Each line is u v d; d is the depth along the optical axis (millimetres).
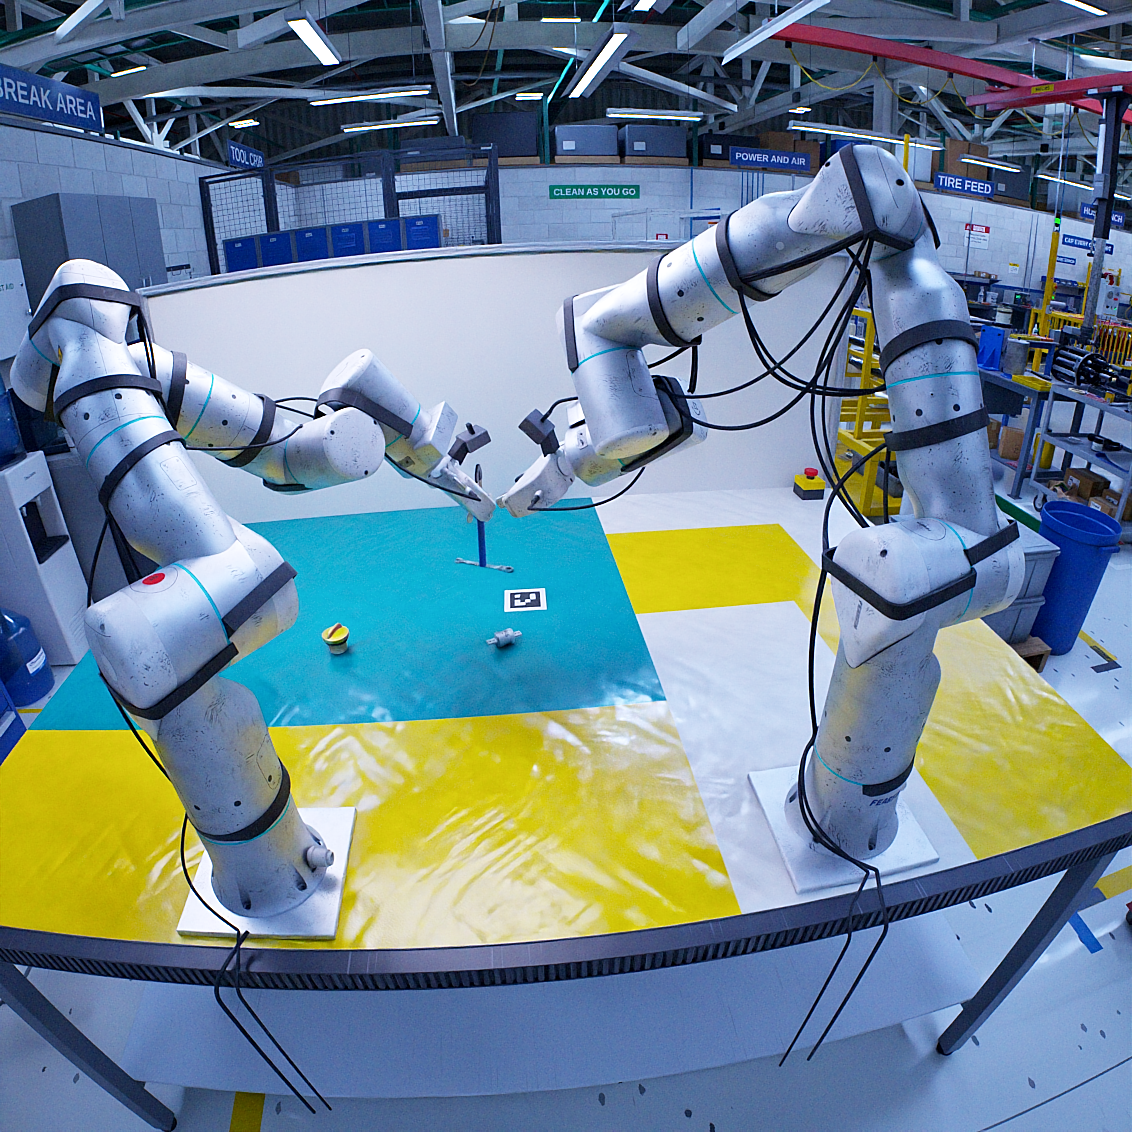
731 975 1253
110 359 604
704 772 921
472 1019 1191
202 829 652
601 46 4372
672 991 1232
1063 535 2305
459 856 805
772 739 972
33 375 634
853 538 629
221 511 645
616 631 1255
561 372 1678
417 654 1208
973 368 594
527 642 1233
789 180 8588
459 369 1650
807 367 1718
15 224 2565
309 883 736
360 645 1237
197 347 1545
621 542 1592
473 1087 1061
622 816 857
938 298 583
